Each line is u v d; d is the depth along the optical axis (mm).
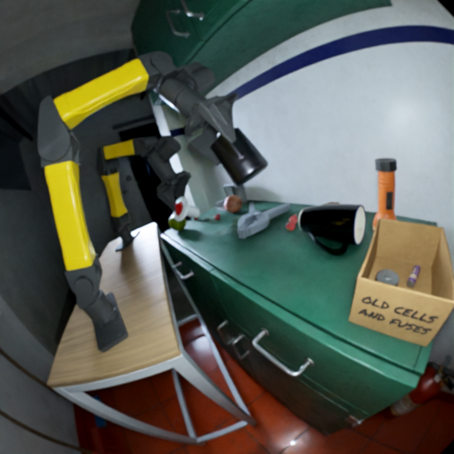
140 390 877
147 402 789
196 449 486
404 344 123
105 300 333
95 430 484
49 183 231
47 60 491
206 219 790
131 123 2499
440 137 173
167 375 976
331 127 415
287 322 246
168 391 859
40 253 1474
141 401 796
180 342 293
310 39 293
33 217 1575
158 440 540
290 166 605
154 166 572
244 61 469
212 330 935
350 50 238
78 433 444
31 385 440
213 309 616
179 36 340
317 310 240
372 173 378
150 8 327
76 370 218
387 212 299
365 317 174
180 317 1487
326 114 405
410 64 139
